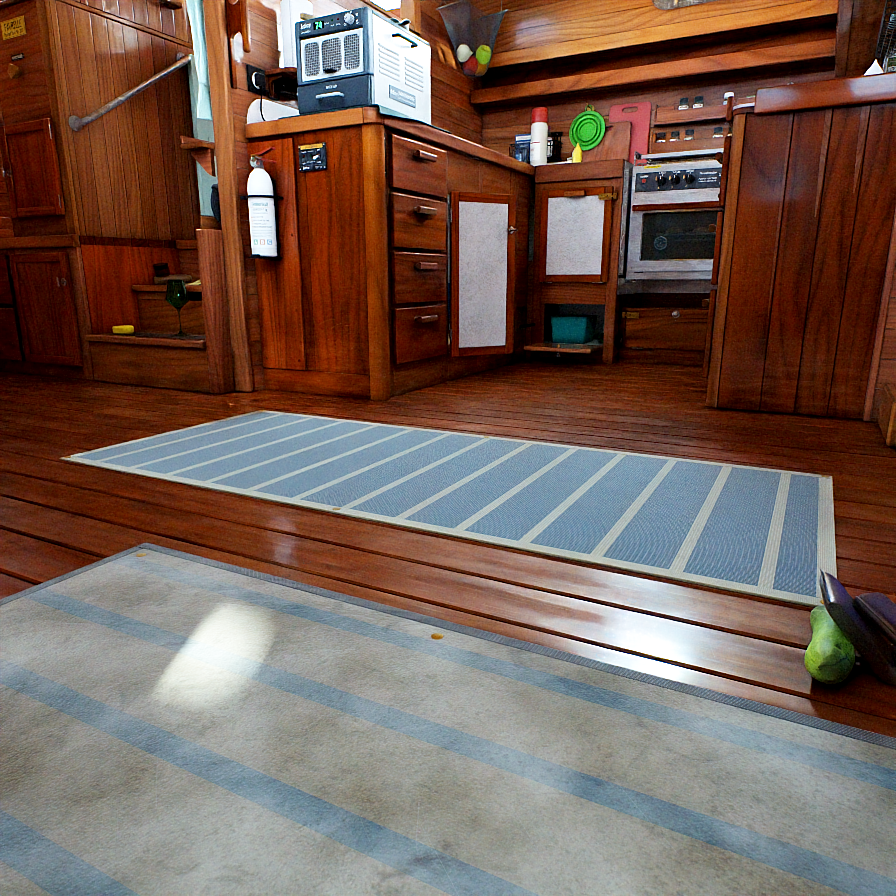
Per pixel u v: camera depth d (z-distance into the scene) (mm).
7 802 566
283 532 1180
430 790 578
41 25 2598
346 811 555
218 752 625
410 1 3252
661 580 989
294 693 713
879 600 776
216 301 2493
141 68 2945
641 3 3347
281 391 2624
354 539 1142
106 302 2906
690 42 3368
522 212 3359
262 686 725
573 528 1179
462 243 2744
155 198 3082
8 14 2671
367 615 877
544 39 3599
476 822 544
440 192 2596
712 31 3232
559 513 1254
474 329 2858
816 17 3046
